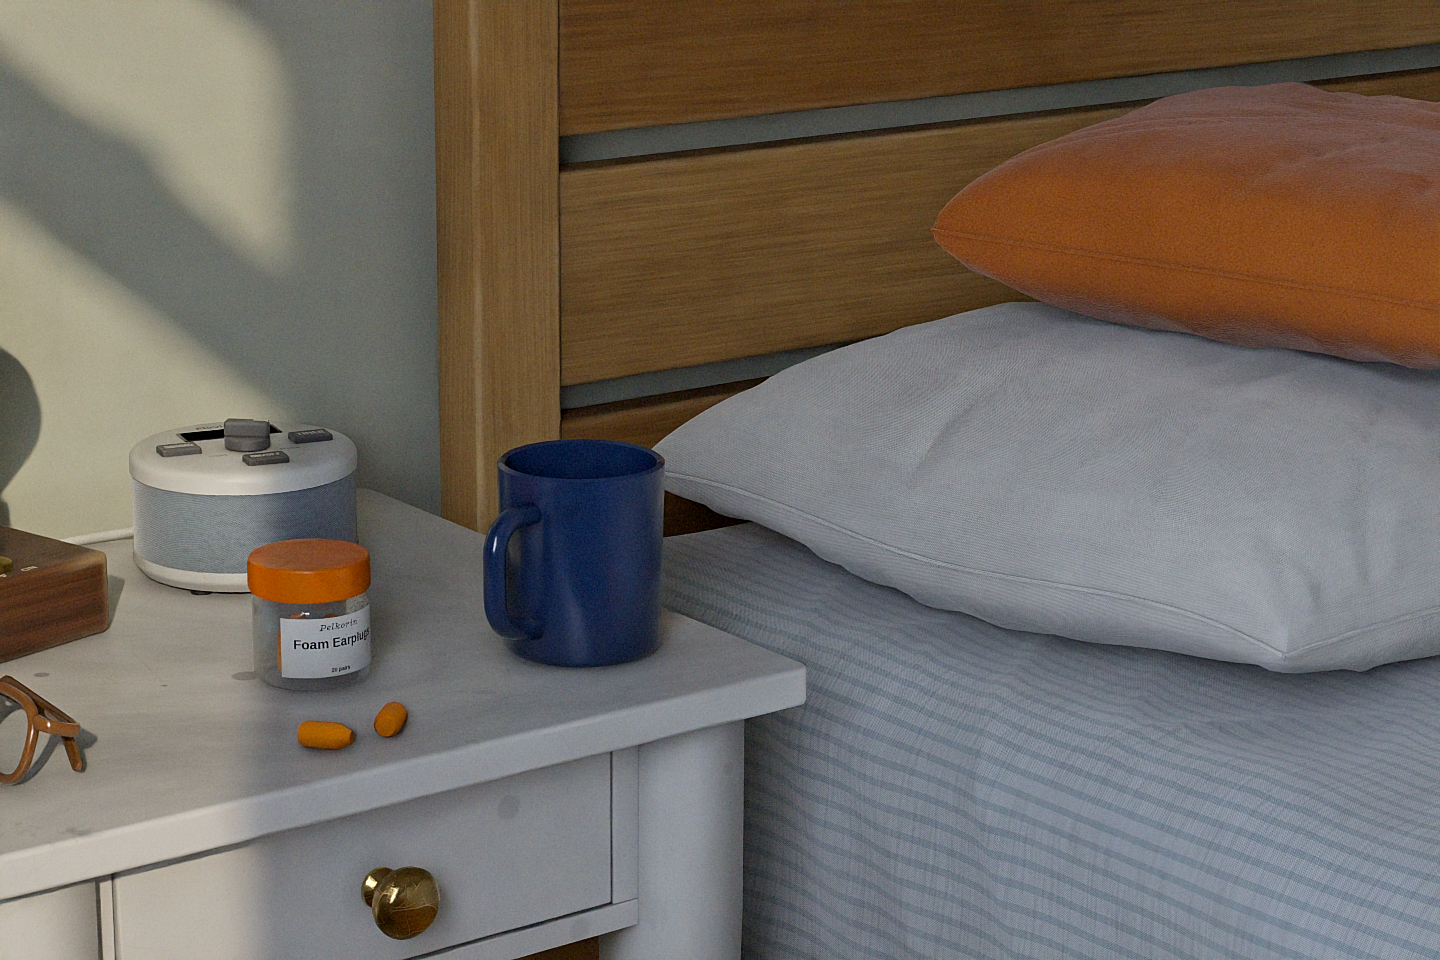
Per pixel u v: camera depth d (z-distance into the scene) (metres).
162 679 1.540
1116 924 1.542
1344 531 1.580
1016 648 1.702
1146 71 2.152
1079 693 1.631
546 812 1.534
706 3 1.918
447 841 1.502
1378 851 1.442
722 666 1.565
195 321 1.822
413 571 1.719
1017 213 1.768
